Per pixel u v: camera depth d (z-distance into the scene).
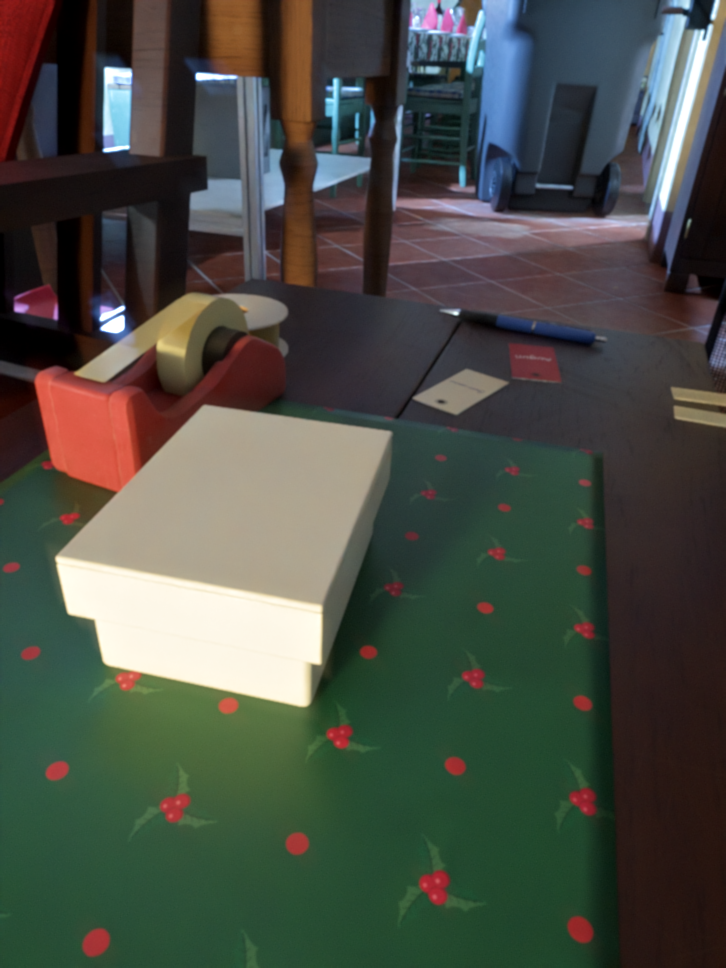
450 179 4.410
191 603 0.224
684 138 2.563
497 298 2.300
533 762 0.231
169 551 0.232
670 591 0.309
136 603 0.230
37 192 0.470
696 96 2.491
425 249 2.827
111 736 0.233
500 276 2.530
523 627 0.285
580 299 2.330
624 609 0.298
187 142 0.633
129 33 0.807
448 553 0.325
